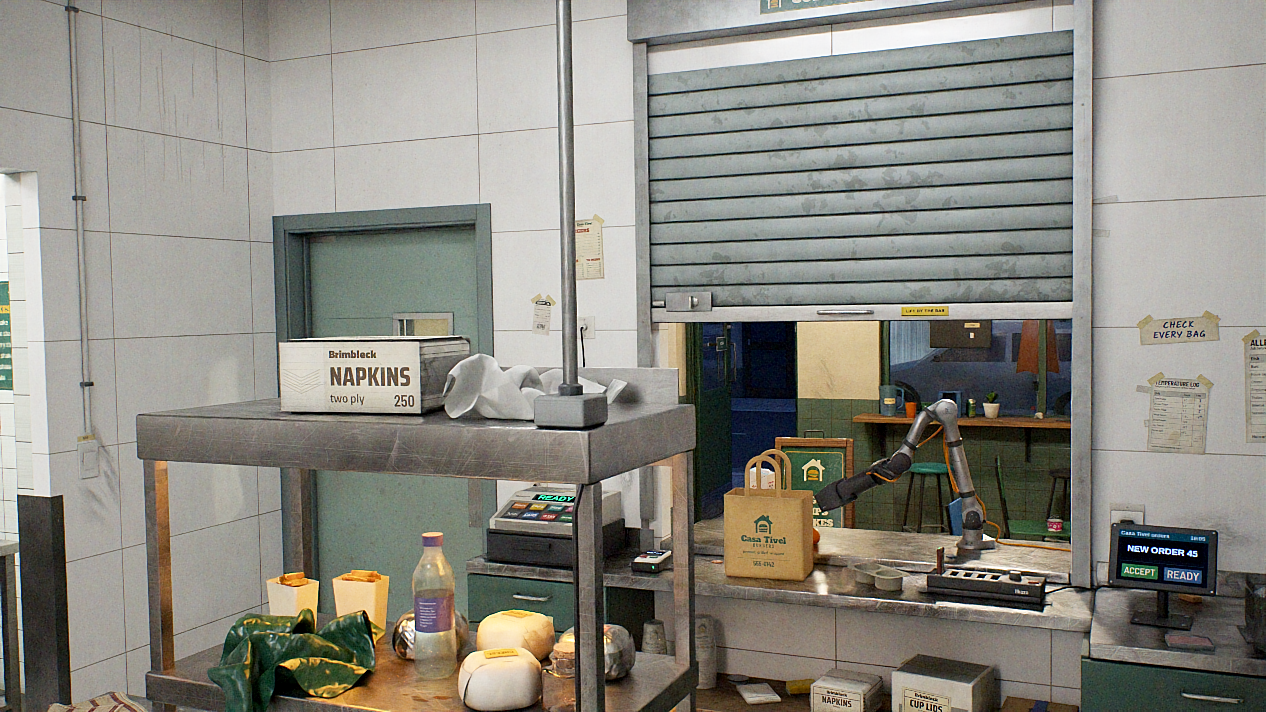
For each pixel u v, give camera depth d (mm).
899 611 3116
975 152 3291
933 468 7241
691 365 8735
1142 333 3173
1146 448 3185
